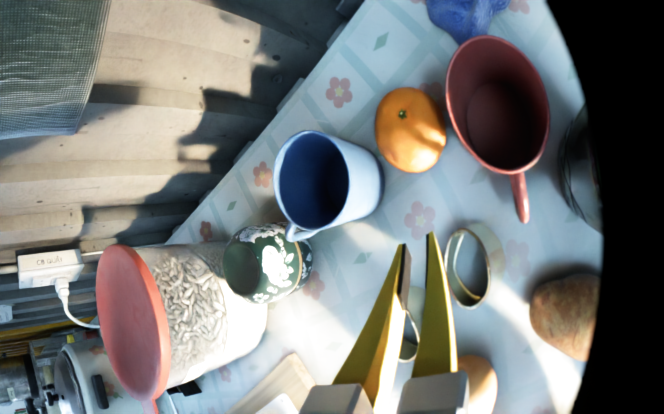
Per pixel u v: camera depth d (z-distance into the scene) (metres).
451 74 0.092
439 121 0.135
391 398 0.202
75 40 0.131
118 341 0.434
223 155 0.481
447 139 0.147
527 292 0.077
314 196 0.270
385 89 0.196
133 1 0.206
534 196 0.070
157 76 0.311
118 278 0.409
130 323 0.387
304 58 0.285
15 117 0.162
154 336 0.321
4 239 0.504
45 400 2.215
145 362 0.355
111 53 0.273
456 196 0.148
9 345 1.535
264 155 0.364
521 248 0.086
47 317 1.091
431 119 0.137
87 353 0.732
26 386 1.169
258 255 0.287
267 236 0.291
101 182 0.430
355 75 0.222
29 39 0.124
